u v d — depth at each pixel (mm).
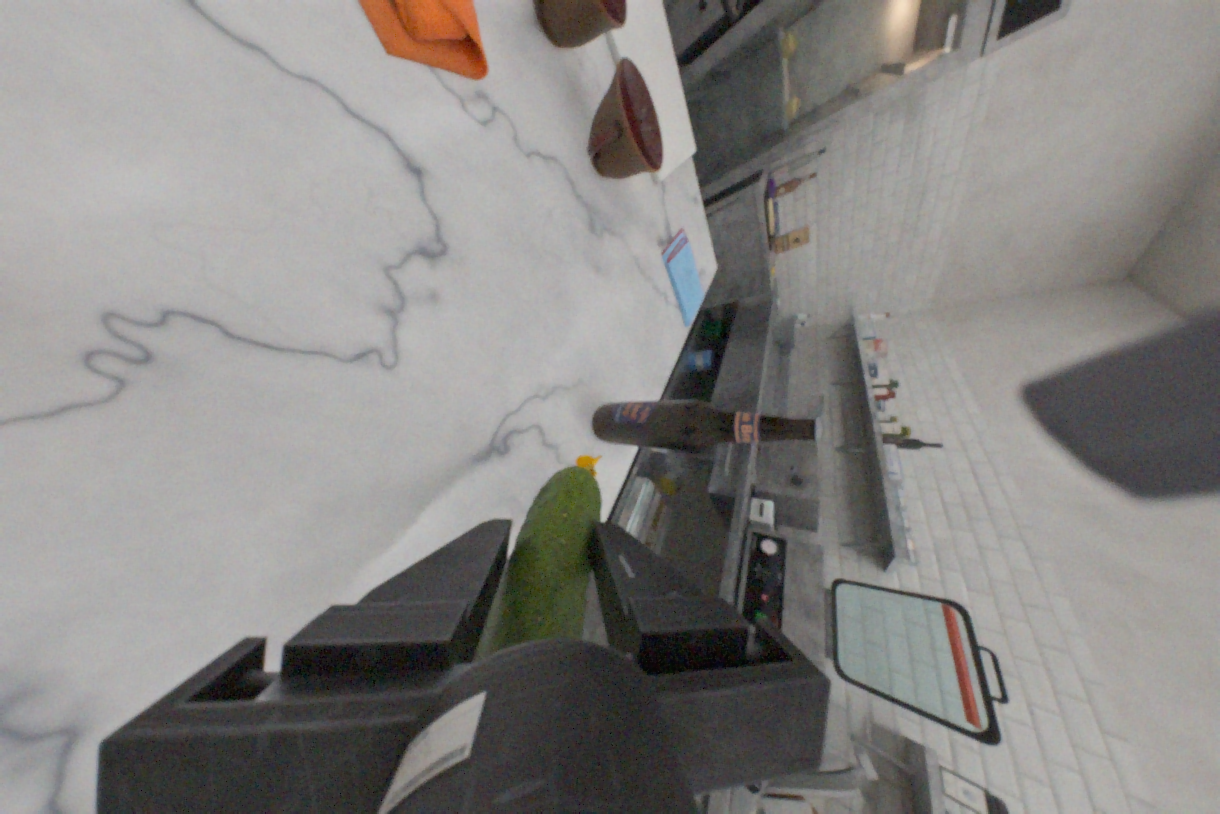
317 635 54
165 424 110
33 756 86
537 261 272
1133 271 1585
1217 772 676
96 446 98
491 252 232
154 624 107
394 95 175
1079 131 1344
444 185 201
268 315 134
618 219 388
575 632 115
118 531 101
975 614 1078
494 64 232
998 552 1158
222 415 122
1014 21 896
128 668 102
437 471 198
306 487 144
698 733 57
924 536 1312
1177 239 1373
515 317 251
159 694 107
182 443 114
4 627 83
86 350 96
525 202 260
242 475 127
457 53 205
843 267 2245
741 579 1095
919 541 1309
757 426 223
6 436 85
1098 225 1534
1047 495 1197
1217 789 662
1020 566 1102
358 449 162
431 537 194
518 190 253
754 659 75
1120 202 1443
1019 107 1371
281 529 137
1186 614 850
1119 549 1004
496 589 114
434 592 80
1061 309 1696
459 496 210
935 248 1921
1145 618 884
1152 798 697
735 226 1804
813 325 2711
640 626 68
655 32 454
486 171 228
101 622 98
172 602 111
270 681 53
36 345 89
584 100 328
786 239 2137
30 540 88
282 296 137
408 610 64
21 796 83
